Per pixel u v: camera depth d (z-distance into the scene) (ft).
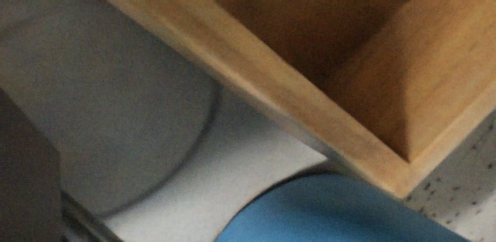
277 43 0.867
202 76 0.892
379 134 0.868
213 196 0.987
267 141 0.987
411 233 0.939
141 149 0.898
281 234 0.969
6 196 0.231
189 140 0.926
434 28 0.901
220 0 0.803
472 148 1.203
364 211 0.974
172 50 0.856
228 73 0.682
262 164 1.002
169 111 0.892
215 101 0.917
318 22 0.881
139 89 0.859
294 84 0.702
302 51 0.890
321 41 0.896
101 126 0.857
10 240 0.226
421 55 0.892
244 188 1.006
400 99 0.877
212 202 0.991
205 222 1.001
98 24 0.797
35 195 0.247
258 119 0.963
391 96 0.883
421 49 0.895
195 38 0.627
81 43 0.798
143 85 0.859
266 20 0.844
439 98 0.858
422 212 1.217
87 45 0.802
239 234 0.997
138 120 0.877
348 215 0.968
